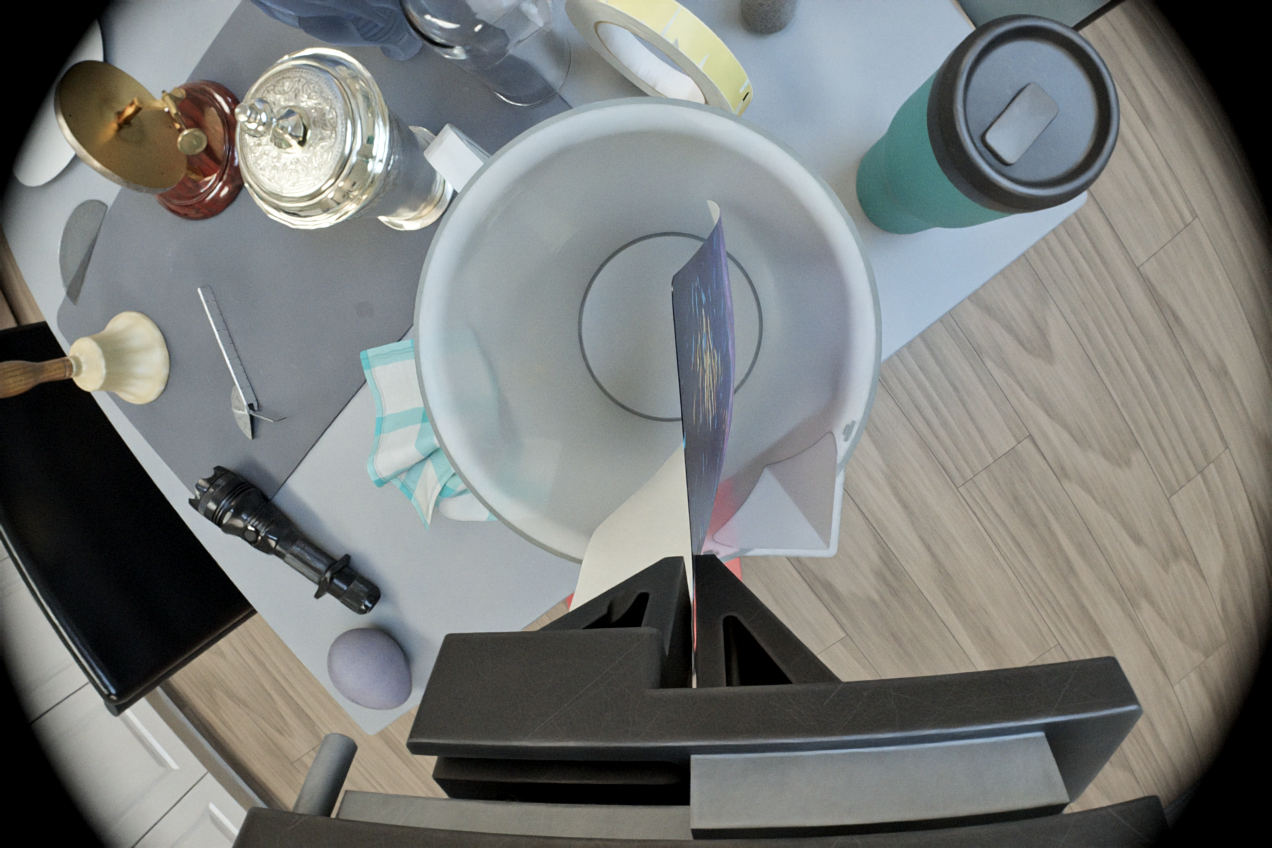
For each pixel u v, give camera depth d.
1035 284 1.054
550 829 0.065
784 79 0.380
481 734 0.068
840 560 1.206
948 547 1.174
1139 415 1.075
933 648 1.221
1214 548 1.104
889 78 0.371
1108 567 1.142
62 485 0.503
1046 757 0.057
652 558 0.199
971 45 0.213
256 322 0.454
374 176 0.302
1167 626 1.151
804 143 0.387
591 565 0.215
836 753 0.062
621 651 0.075
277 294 0.447
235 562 0.507
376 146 0.296
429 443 0.424
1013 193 0.223
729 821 0.058
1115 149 0.984
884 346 0.407
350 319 0.444
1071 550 1.145
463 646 0.080
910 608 1.209
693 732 0.065
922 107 0.247
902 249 0.393
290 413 0.466
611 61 0.370
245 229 0.440
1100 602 1.159
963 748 0.060
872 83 0.373
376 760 1.458
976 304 1.075
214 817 1.340
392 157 0.316
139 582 0.525
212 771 1.489
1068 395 1.086
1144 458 1.090
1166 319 1.032
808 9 0.368
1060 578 1.159
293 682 1.439
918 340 1.102
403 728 1.423
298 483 0.482
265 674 1.446
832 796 0.059
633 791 0.072
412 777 1.454
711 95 0.313
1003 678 0.063
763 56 0.378
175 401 0.478
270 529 0.455
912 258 0.393
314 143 0.285
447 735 0.069
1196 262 1.002
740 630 0.108
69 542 0.484
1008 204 0.229
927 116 0.238
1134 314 1.040
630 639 0.076
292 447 0.472
